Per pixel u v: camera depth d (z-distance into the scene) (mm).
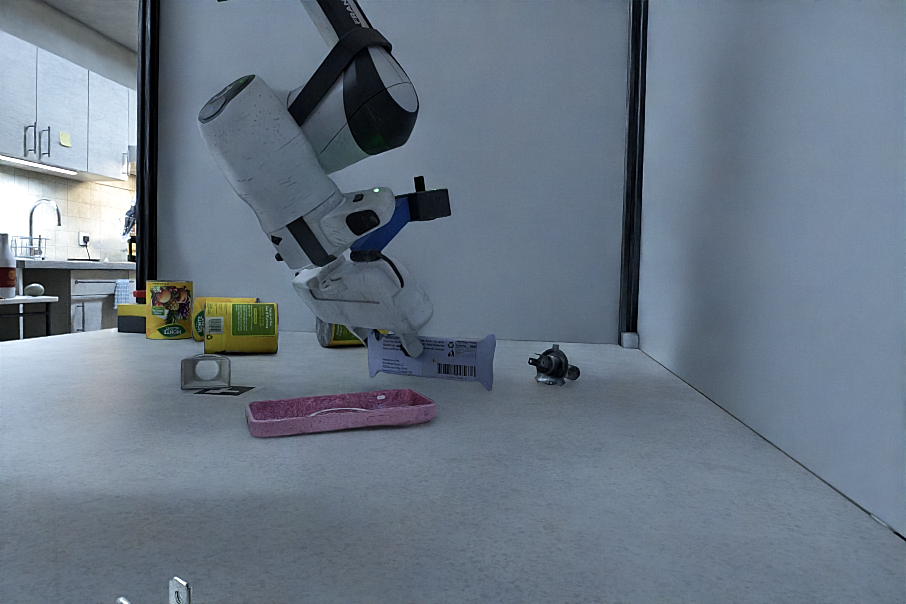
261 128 535
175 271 1244
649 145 1014
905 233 295
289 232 572
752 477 374
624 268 1083
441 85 1147
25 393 563
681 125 784
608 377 744
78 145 3486
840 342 356
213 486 337
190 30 1218
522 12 1120
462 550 267
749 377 508
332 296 662
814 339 390
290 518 296
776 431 447
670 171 844
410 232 1168
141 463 373
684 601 227
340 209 580
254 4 1196
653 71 994
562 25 1110
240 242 1220
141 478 346
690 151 733
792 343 424
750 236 516
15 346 883
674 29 839
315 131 597
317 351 919
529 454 414
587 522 301
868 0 333
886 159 313
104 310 3381
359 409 517
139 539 268
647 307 990
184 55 1222
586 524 298
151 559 250
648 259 994
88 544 261
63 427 449
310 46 1182
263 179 547
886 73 314
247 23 1199
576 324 1129
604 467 389
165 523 286
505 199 1138
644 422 514
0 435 423
